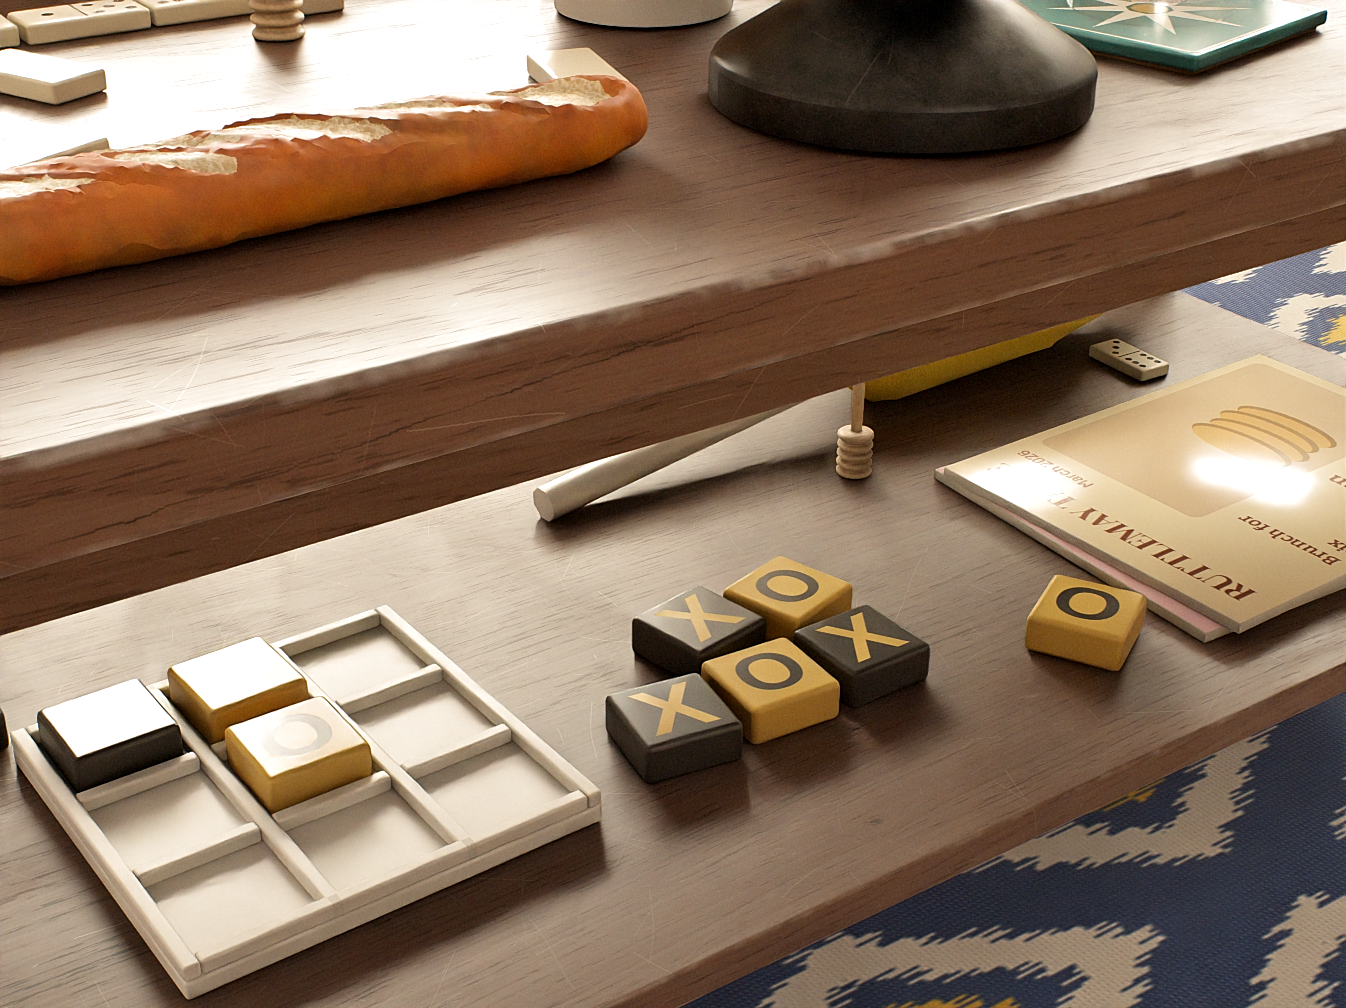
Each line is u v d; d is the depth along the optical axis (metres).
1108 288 0.683
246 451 0.436
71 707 0.810
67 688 0.874
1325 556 0.966
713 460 1.085
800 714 0.841
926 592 0.955
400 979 0.705
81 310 0.480
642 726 0.815
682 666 0.878
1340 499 1.021
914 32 0.599
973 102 0.587
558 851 0.771
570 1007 0.692
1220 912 0.953
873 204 0.555
